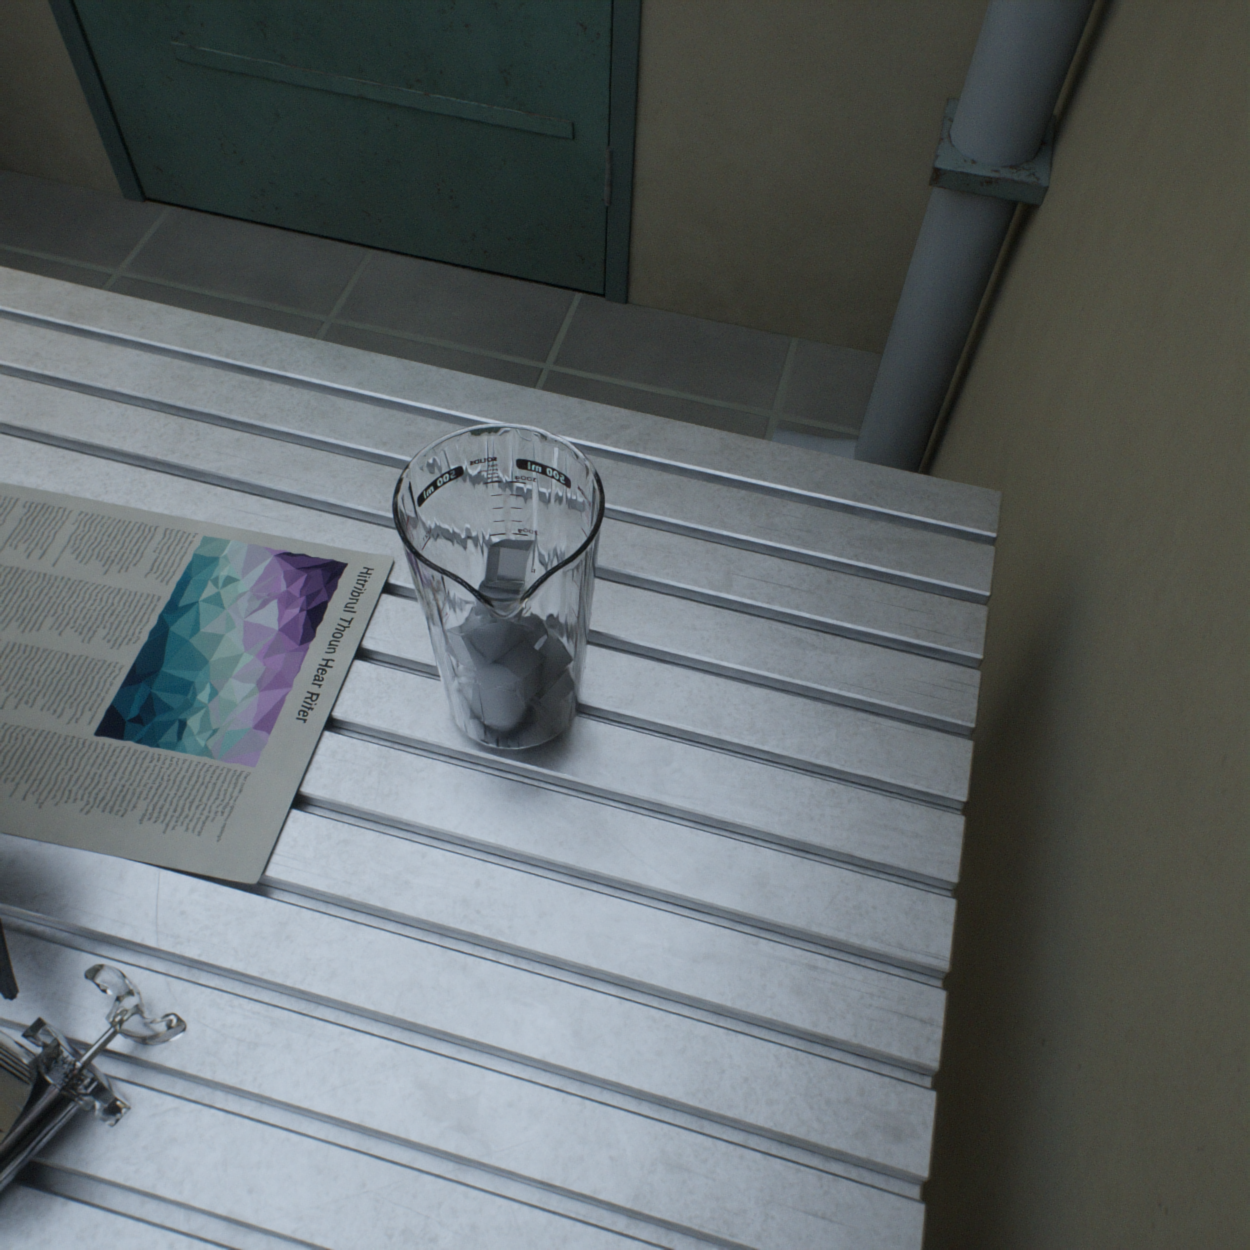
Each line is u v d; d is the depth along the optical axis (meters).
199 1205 0.485
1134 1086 0.477
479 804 0.592
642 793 0.598
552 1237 0.482
